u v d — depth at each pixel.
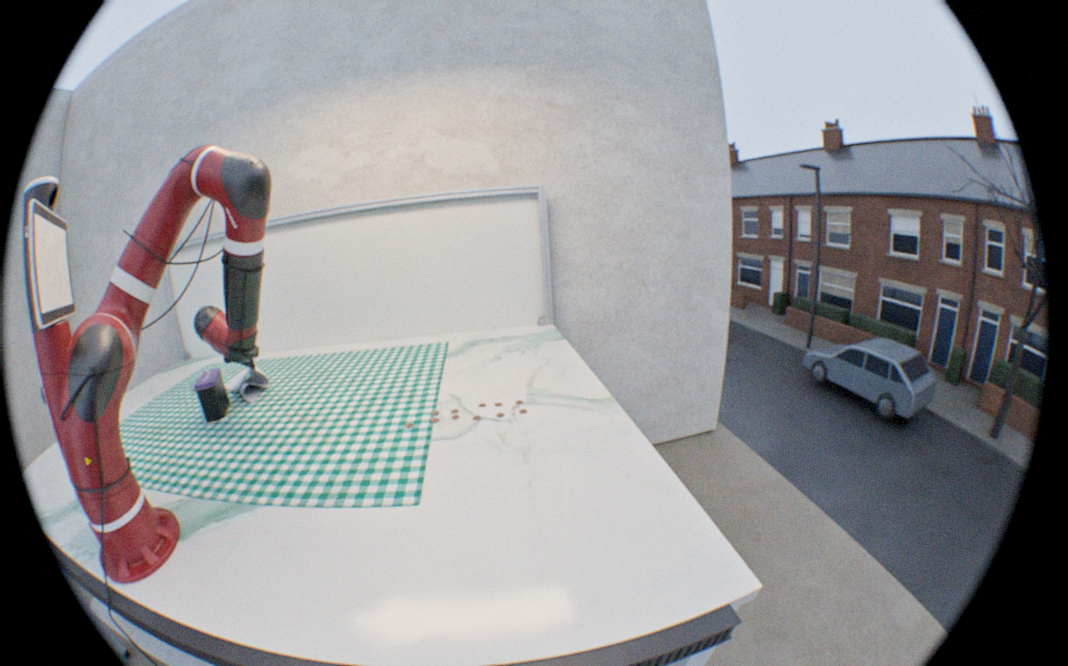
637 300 1.650
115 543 0.248
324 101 1.245
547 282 1.495
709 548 0.396
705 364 1.793
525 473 0.610
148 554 0.293
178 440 0.660
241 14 1.028
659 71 1.400
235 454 0.638
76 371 0.240
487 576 0.398
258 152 1.245
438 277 1.452
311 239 1.337
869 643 0.491
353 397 0.938
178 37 0.961
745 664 0.645
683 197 1.562
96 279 1.169
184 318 1.305
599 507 0.511
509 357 1.187
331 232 1.344
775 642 0.678
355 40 1.193
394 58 1.245
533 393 0.920
